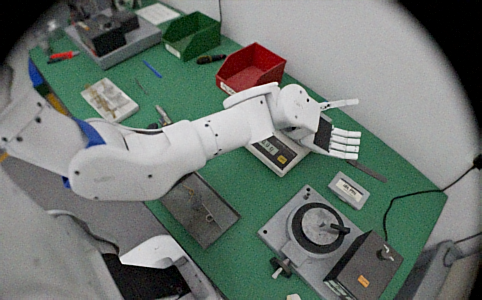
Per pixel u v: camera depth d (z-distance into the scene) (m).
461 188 0.636
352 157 0.557
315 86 0.845
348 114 0.816
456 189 0.653
